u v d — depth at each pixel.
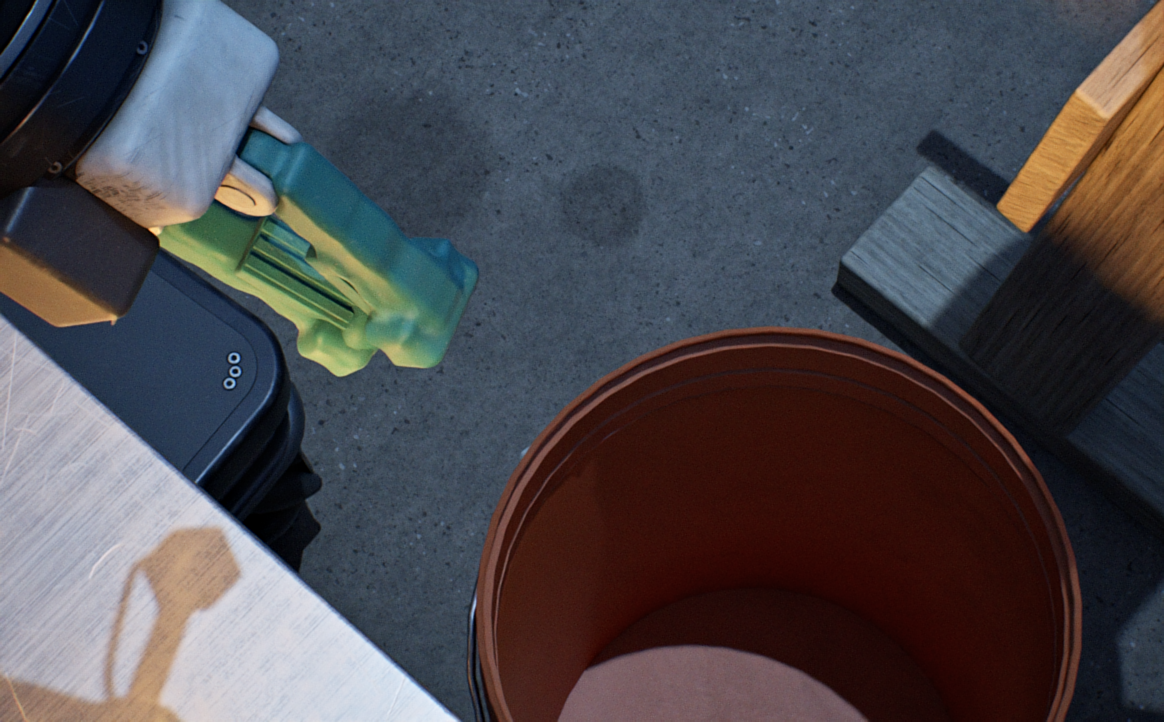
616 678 1.867
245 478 1.746
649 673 1.868
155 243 0.679
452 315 0.719
